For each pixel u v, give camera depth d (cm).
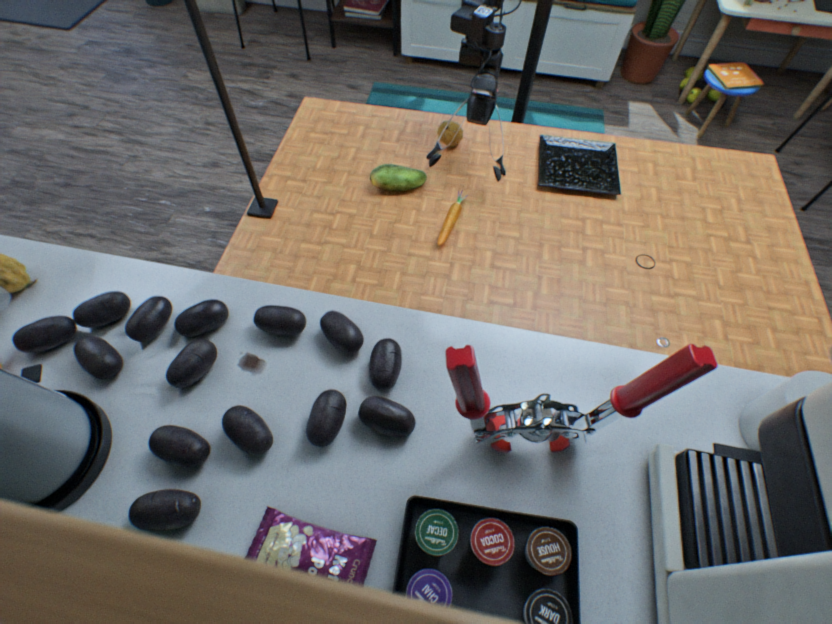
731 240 113.9
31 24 296.3
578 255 110.4
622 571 58.0
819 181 231.9
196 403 68.6
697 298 104.4
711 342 98.4
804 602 34.6
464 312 101.3
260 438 61.9
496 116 254.2
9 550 10.0
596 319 101.0
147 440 65.5
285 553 55.6
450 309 101.6
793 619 35.3
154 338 74.2
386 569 57.6
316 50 286.8
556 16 241.4
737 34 276.9
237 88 264.3
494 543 54.9
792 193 226.9
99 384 69.9
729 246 112.8
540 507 61.8
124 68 272.7
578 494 62.7
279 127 246.5
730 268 109.2
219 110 253.3
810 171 235.7
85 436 61.5
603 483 63.6
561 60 259.9
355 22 272.5
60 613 9.4
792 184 230.3
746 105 264.7
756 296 105.0
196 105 255.2
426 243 111.5
